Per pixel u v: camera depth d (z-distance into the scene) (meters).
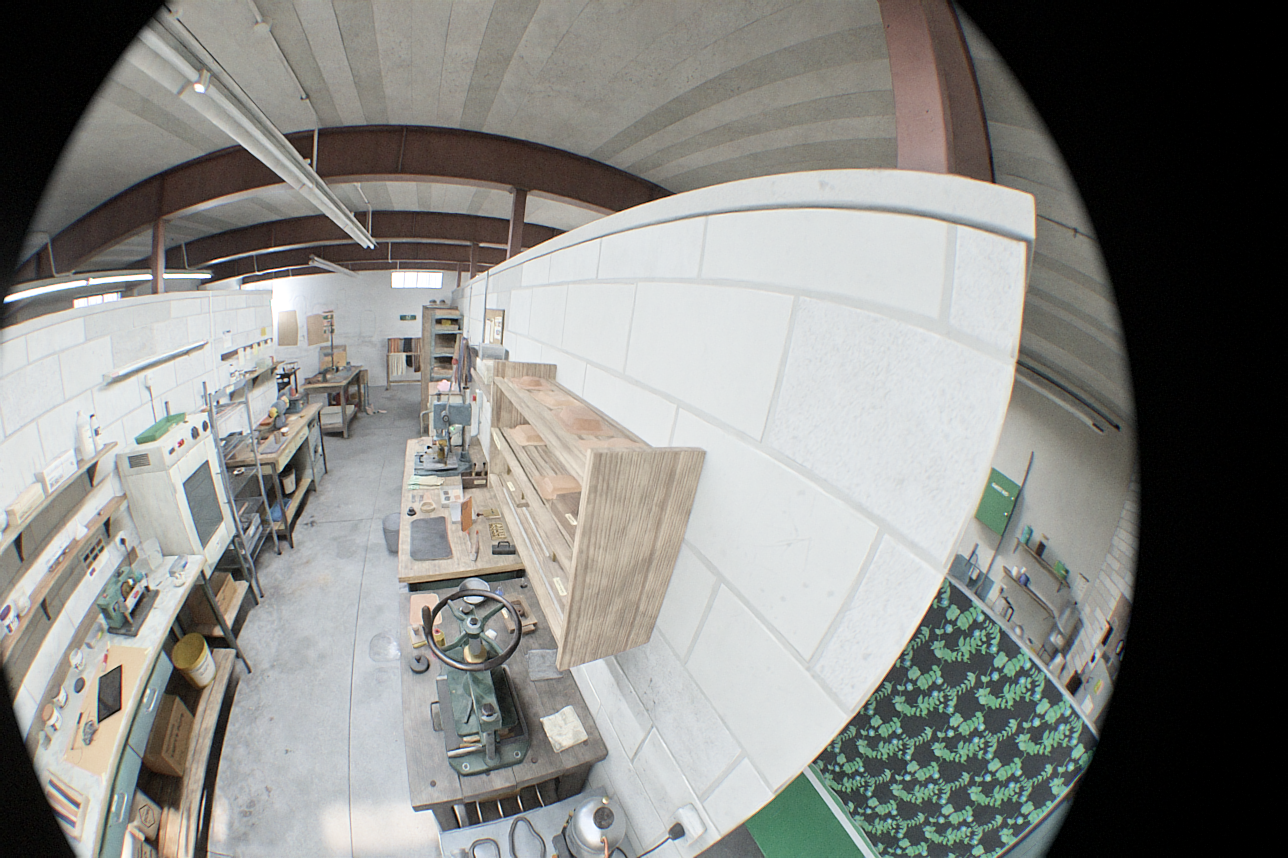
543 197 1.971
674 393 0.674
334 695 1.652
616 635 0.718
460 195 2.792
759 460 0.489
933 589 0.229
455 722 0.854
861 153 0.770
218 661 1.317
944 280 0.182
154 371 1.108
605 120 1.335
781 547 0.454
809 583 0.405
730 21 0.473
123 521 0.863
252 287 5.562
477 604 1.476
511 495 1.183
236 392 2.311
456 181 1.696
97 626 0.517
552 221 3.644
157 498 1.015
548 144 1.701
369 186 2.271
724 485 0.564
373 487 3.829
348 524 3.134
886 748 0.583
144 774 0.523
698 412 0.616
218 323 1.840
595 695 1.089
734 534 0.546
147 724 0.507
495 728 0.780
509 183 1.763
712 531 0.596
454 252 5.499
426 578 1.531
